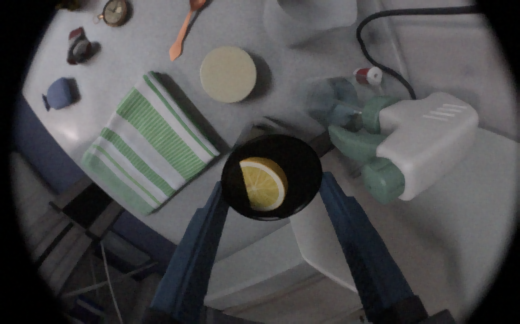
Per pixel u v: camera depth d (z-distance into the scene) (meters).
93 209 0.437
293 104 0.259
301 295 0.351
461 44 0.111
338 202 0.110
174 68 0.212
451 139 0.055
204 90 0.232
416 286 0.087
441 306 0.065
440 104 0.076
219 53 0.193
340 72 0.245
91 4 0.140
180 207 0.314
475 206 0.090
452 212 0.103
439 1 0.101
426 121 0.071
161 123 0.227
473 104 0.137
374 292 0.057
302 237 0.193
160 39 0.191
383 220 0.146
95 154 0.227
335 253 0.153
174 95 0.228
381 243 0.075
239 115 0.255
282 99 0.253
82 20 0.147
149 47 0.192
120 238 1.350
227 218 0.341
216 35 0.202
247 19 0.198
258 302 0.338
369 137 0.091
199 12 0.184
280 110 0.260
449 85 0.160
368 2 0.177
